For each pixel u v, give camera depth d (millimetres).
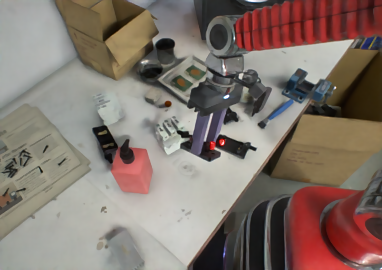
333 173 1544
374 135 1210
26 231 754
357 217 562
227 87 579
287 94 969
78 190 814
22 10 889
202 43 1153
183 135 721
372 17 337
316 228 718
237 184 805
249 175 819
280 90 995
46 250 725
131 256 681
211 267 1445
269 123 918
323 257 680
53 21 988
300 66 1057
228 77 619
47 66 1060
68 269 698
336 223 652
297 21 407
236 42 500
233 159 850
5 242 741
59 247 728
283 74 1038
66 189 818
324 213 734
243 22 477
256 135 894
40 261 711
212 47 542
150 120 945
